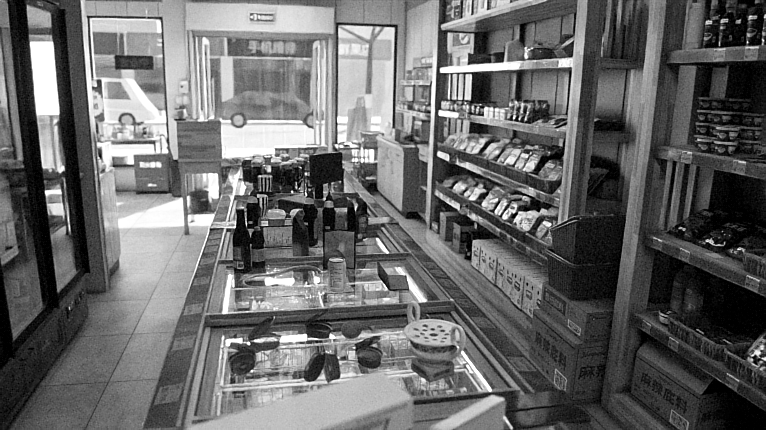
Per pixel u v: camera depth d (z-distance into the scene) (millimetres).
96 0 7298
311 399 861
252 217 2568
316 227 2616
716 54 2027
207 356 1543
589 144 2986
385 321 1821
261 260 2206
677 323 2294
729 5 2001
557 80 4063
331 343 1806
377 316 1843
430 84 7024
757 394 1885
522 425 1203
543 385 1390
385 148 7200
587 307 2749
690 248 2243
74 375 2946
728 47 1971
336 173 3304
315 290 2509
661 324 2445
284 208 3282
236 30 7606
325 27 7719
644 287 2550
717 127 2065
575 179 3018
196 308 1812
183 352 1514
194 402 1302
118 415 2605
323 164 3206
